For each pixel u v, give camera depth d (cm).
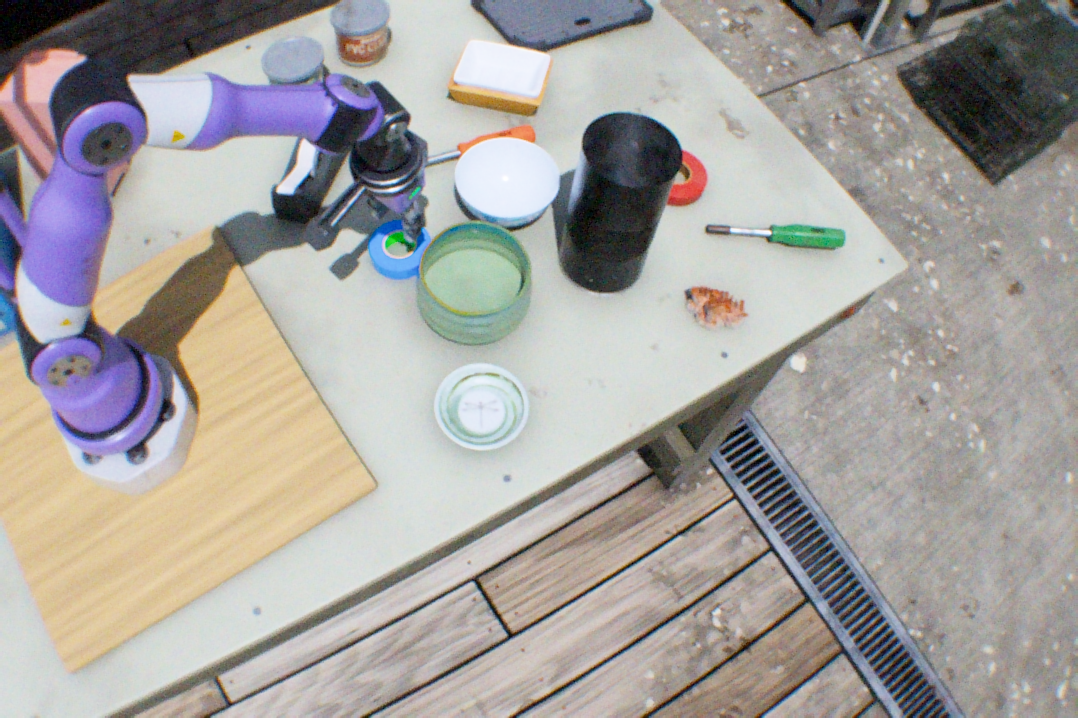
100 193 48.9
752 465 185.3
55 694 64.2
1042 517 179.5
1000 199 231.6
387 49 109.3
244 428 79.5
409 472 80.8
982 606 166.9
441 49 110.2
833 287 97.7
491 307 89.4
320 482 77.8
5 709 62.2
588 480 173.2
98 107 42.5
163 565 71.5
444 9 114.7
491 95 101.6
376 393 84.4
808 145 229.4
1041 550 175.0
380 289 90.4
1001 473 184.4
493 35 112.7
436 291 89.2
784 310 95.1
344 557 75.8
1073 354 205.8
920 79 254.9
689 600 162.7
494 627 156.0
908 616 164.6
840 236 97.4
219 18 231.6
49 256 49.2
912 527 175.2
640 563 165.6
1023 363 201.6
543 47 110.3
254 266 90.0
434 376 86.1
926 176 230.8
